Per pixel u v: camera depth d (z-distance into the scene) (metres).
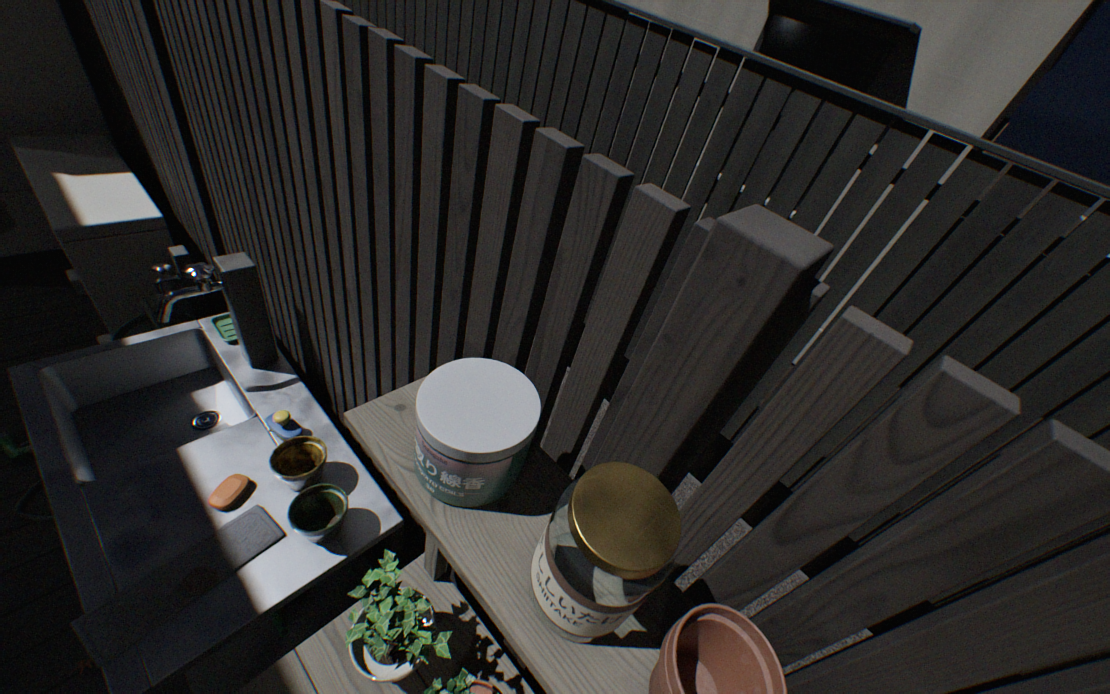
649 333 0.413
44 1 1.790
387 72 0.548
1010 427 1.681
